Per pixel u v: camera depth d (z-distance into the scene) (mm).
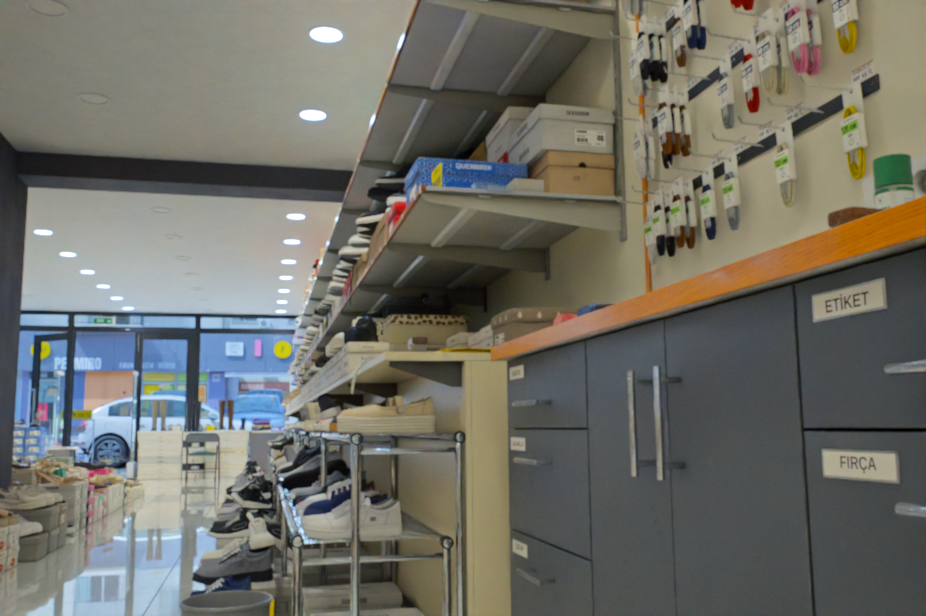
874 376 881
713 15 2024
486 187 2631
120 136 5044
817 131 1633
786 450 1026
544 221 2741
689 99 2121
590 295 2805
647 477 1393
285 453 5061
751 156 1845
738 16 1916
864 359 896
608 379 1557
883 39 1463
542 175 2595
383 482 3874
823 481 957
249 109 4641
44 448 9775
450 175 2607
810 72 1617
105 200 6449
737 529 1128
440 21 2675
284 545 3339
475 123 3576
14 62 4014
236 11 3548
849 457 913
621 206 2545
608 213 2540
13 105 4544
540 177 2614
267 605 2092
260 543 3331
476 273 3665
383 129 3642
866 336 894
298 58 4007
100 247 8109
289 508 2973
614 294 2613
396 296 4360
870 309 887
